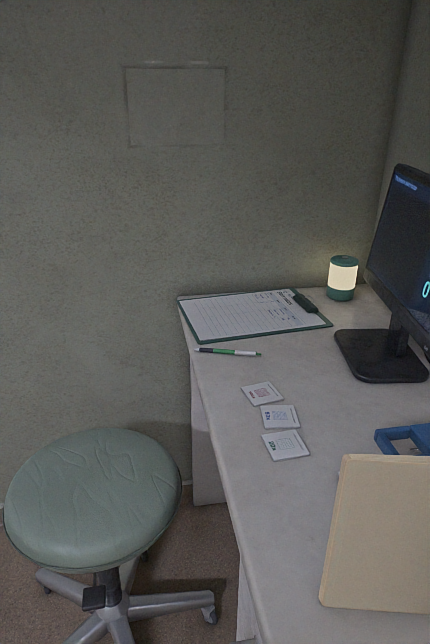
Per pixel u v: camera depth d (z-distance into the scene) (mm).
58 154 1043
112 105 1018
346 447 738
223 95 1046
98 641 1190
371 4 1015
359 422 791
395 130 1125
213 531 1478
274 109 1078
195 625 1226
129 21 954
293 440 745
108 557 831
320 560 566
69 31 944
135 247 1169
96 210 1112
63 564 824
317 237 1241
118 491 923
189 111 1049
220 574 1352
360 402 839
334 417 802
